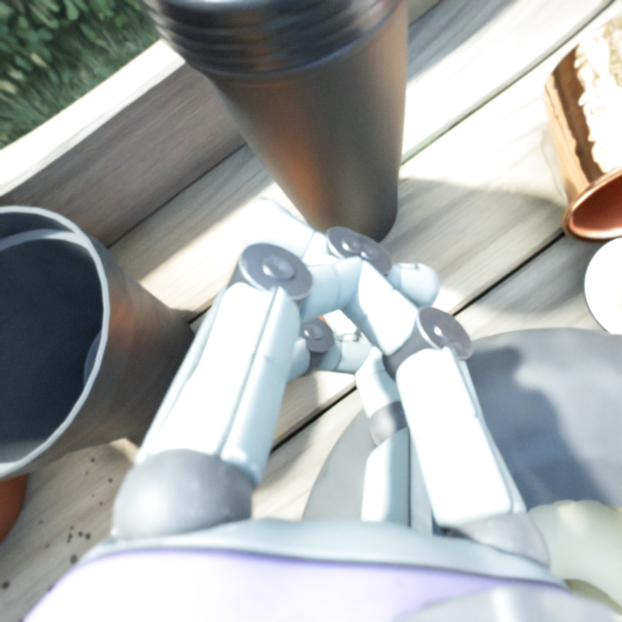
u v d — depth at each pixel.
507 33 0.310
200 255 0.313
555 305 0.260
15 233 0.219
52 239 0.220
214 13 0.105
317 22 0.109
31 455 0.168
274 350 0.075
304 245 0.109
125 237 0.329
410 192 0.295
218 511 0.054
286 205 0.310
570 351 0.182
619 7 0.298
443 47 0.318
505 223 0.277
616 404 0.167
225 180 0.324
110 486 0.284
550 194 0.276
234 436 0.061
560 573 0.182
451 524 0.081
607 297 0.226
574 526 0.189
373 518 0.111
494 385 0.178
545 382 0.174
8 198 0.249
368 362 0.147
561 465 0.169
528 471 0.170
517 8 0.313
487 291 0.285
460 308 0.275
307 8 0.105
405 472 0.118
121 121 0.251
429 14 0.327
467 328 0.266
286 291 0.088
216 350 0.075
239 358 0.073
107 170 0.273
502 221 0.278
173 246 0.319
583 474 0.168
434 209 0.288
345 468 0.190
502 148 0.290
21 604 0.277
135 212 0.316
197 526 0.052
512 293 0.266
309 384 0.276
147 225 0.328
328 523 0.062
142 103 0.250
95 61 2.273
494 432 0.173
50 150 0.244
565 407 0.170
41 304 0.261
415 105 0.310
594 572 0.181
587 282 0.244
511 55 0.306
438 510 0.084
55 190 0.262
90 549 0.276
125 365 0.190
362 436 0.195
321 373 0.276
